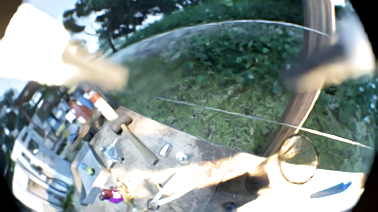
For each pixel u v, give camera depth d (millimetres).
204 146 345
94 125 1163
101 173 314
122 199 255
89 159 432
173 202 244
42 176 556
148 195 271
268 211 148
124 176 335
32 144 607
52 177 748
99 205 249
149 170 334
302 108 198
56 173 862
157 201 246
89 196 247
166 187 277
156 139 419
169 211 226
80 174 371
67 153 1903
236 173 256
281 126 309
